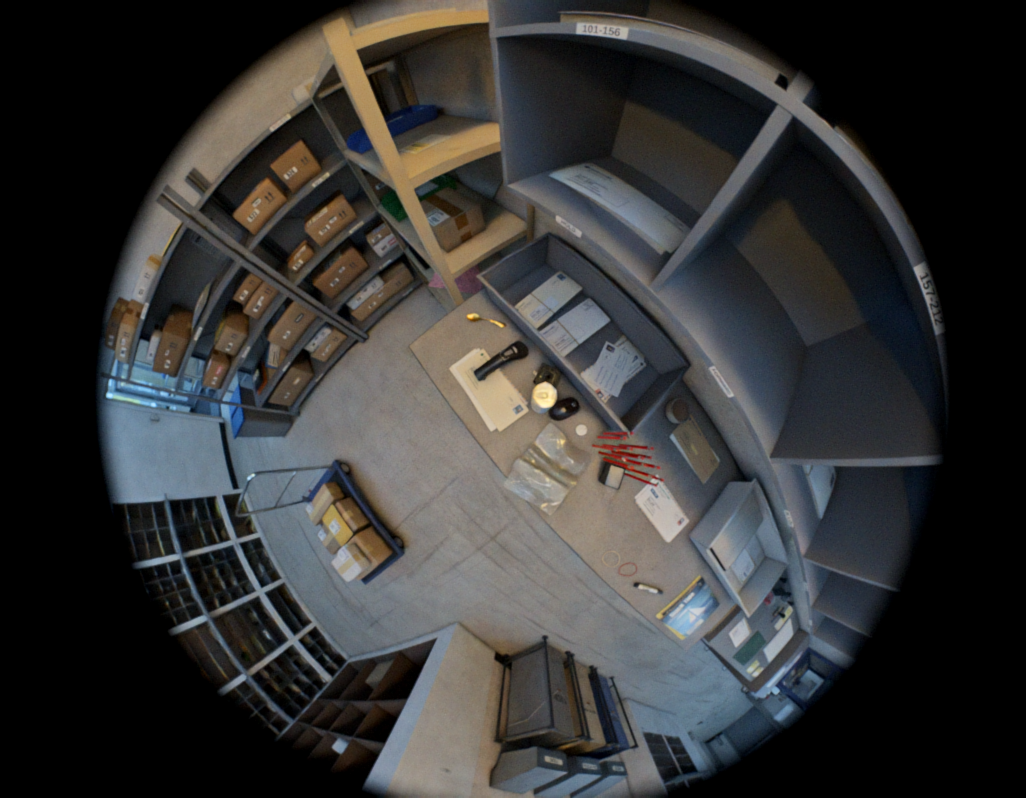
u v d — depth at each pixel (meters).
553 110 0.171
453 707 0.497
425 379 1.609
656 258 0.243
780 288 0.221
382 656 1.013
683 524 0.570
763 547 0.503
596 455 0.626
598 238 0.249
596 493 0.605
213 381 0.652
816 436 0.130
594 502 0.600
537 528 1.404
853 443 0.073
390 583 1.305
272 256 0.786
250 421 1.055
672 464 0.612
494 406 0.651
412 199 0.378
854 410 0.084
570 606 1.267
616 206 0.251
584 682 0.892
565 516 0.595
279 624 0.707
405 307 1.732
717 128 0.116
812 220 0.098
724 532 0.460
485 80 0.255
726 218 0.140
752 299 0.234
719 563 0.457
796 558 0.378
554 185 0.275
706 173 0.198
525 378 0.670
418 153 0.359
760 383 0.210
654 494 0.594
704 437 0.618
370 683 0.688
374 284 1.397
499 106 0.143
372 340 1.685
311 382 1.509
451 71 0.243
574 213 0.259
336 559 0.900
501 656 1.146
